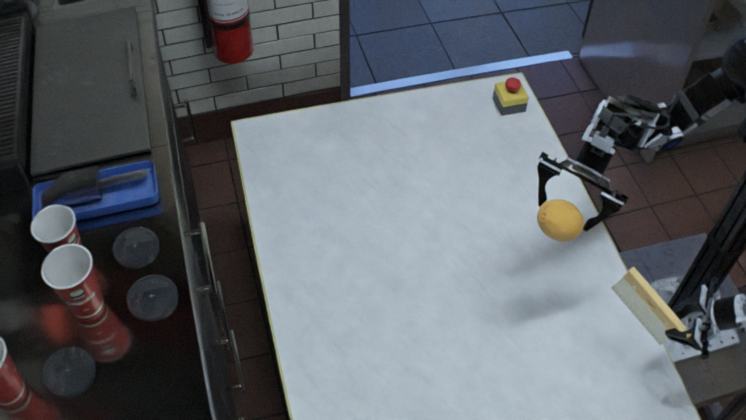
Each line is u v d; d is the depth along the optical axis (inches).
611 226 102.92
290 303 62.53
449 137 74.18
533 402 57.40
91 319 52.49
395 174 71.19
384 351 59.99
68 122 63.74
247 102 107.08
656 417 56.53
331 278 64.10
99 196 58.04
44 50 69.64
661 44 99.19
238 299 94.98
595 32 116.23
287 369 58.86
